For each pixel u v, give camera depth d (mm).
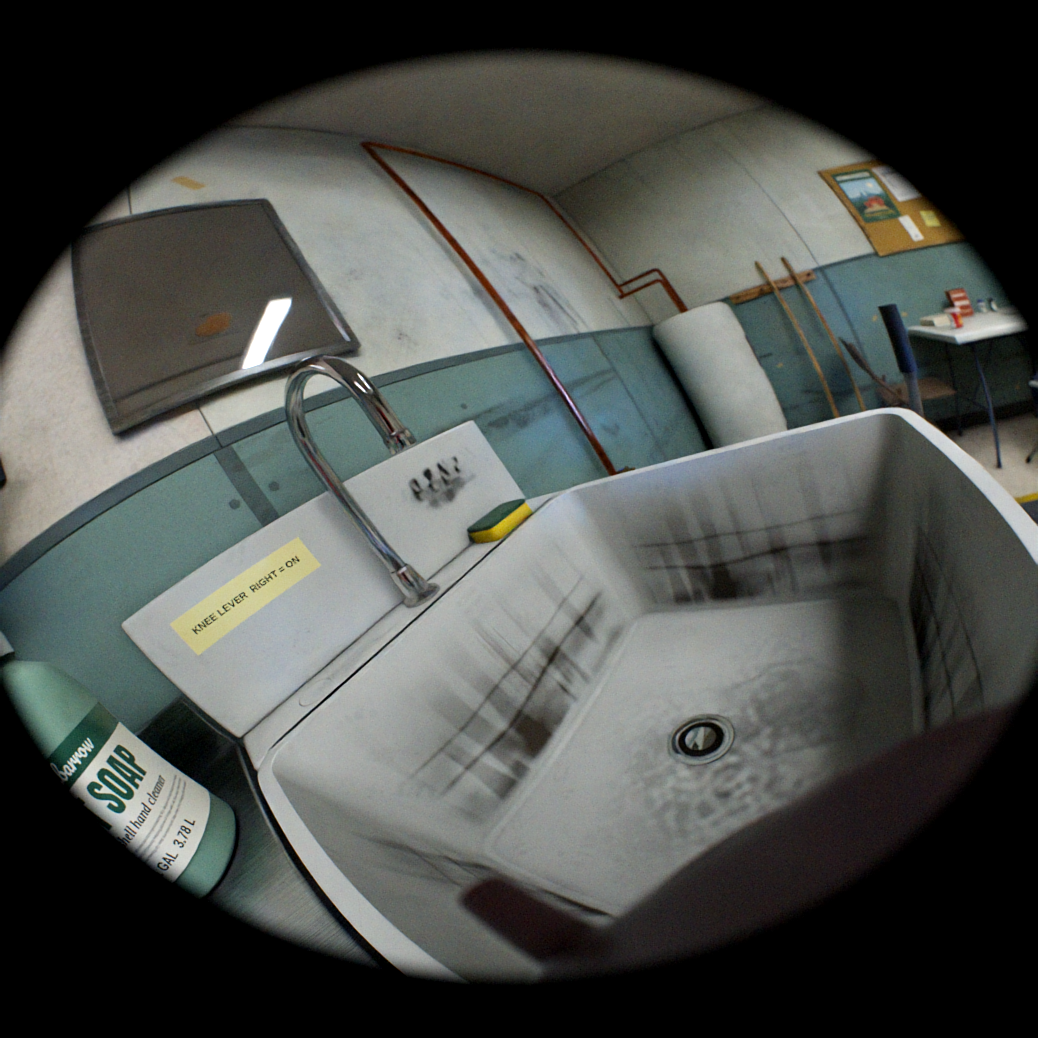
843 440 359
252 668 335
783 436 405
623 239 1622
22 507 171
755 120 663
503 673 463
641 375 1442
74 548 223
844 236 970
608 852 273
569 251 1376
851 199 770
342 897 89
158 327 299
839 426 354
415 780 331
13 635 131
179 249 298
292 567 403
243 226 376
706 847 228
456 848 295
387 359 592
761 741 331
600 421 1063
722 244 1382
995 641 103
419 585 469
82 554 230
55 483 210
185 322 329
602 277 1557
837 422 354
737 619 558
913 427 247
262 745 270
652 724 448
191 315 334
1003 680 79
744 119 690
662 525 579
